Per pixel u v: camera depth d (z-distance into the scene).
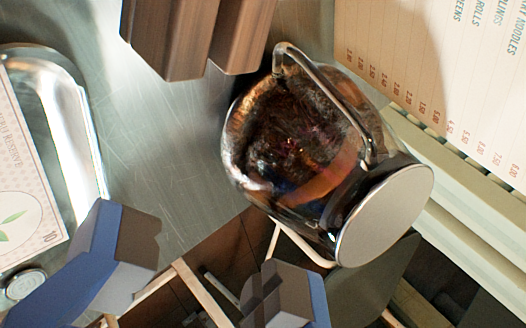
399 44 0.360
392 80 0.384
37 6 0.283
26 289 0.385
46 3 0.285
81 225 0.137
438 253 3.505
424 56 0.347
